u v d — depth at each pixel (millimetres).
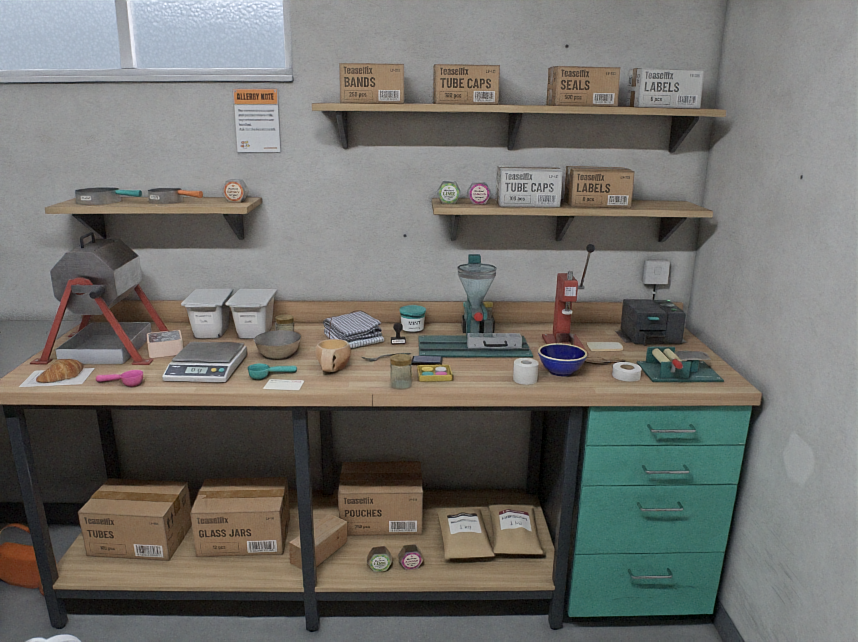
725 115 2122
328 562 2321
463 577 2256
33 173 2359
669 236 2412
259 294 2388
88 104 2291
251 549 2340
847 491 1605
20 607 2335
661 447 2029
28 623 2264
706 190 2408
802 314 1805
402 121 2333
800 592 1795
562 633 2268
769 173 1974
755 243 2059
